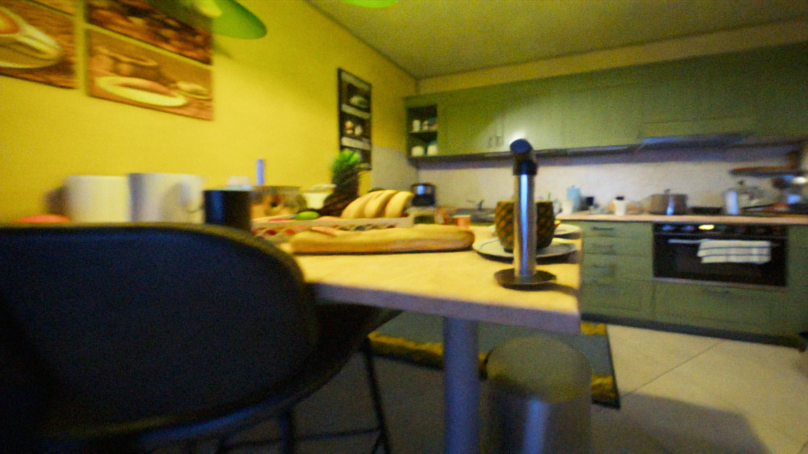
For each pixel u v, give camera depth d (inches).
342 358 16.86
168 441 12.01
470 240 20.38
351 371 45.29
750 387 41.18
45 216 29.93
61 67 32.15
